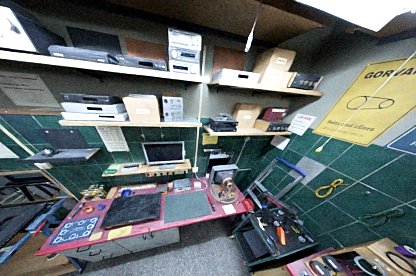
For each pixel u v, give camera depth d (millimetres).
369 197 718
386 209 663
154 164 1207
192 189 1415
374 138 681
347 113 778
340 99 805
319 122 932
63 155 850
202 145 1257
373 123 681
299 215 1146
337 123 829
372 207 710
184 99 903
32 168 991
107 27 589
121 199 1129
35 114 746
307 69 969
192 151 1282
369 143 700
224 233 1680
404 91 583
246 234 1470
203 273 1286
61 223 959
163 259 1367
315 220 1014
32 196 1172
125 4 536
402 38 569
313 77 784
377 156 678
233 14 541
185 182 1390
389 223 656
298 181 1091
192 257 1405
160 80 787
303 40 824
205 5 501
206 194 1361
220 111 1040
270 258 920
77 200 1377
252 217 1158
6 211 921
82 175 1156
